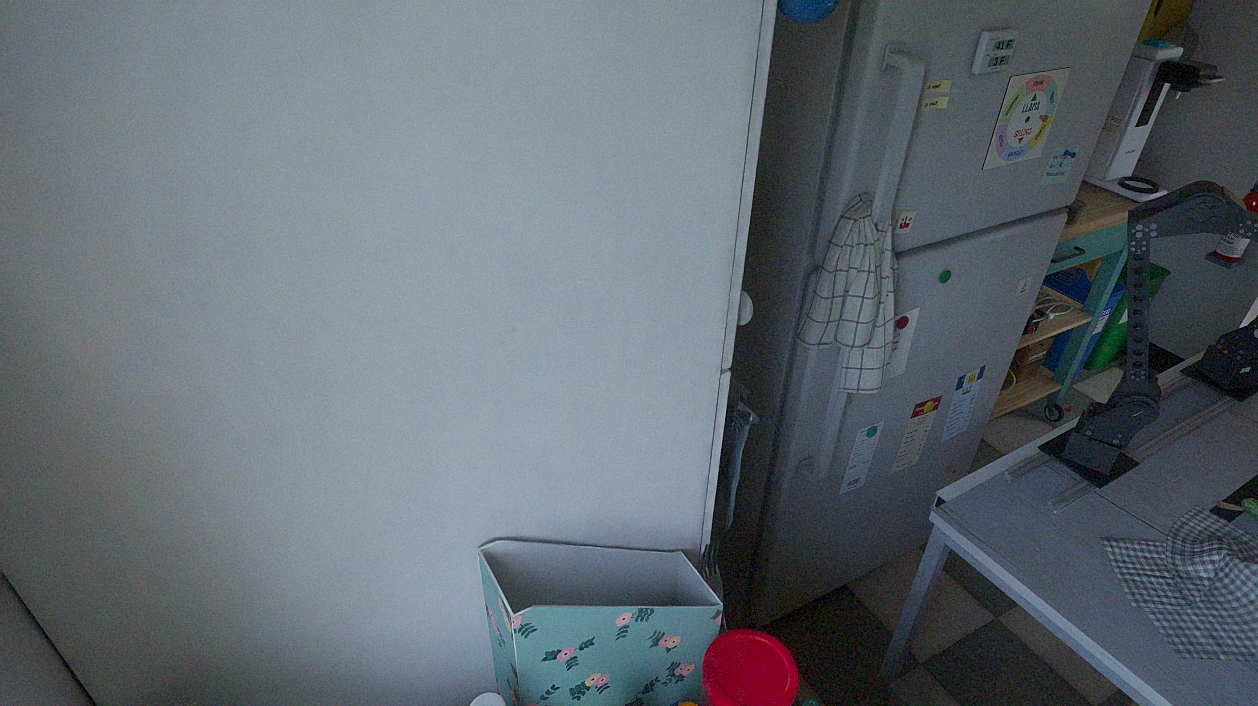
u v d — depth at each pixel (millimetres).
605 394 694
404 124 477
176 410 499
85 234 421
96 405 472
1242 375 1720
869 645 2038
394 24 444
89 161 404
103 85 390
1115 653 1181
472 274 558
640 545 847
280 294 493
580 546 782
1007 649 2040
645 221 613
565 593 809
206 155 430
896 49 1129
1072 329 2842
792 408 1539
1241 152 2707
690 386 748
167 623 583
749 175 645
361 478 604
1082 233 2190
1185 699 1119
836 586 2039
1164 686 1136
